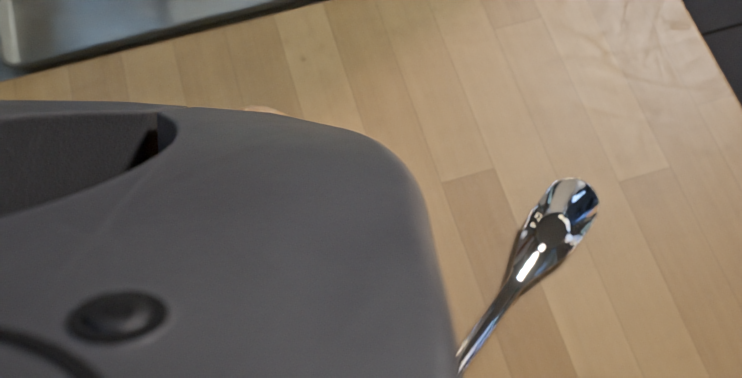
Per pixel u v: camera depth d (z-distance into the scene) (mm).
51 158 78
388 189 55
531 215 465
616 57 525
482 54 526
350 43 530
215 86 515
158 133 90
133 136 90
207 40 531
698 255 466
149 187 52
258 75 519
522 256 459
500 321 450
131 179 53
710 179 487
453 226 474
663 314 451
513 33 533
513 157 494
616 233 472
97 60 524
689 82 517
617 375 437
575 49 528
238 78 518
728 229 473
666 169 490
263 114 105
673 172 489
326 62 523
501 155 494
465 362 431
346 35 532
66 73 520
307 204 51
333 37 532
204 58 525
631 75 519
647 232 473
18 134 73
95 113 83
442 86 515
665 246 469
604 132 501
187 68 521
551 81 517
